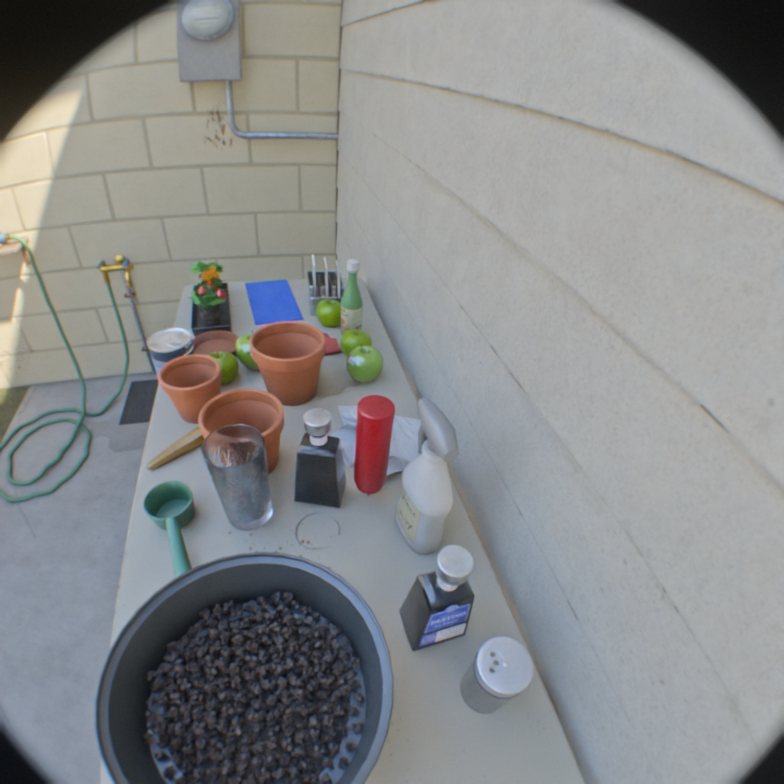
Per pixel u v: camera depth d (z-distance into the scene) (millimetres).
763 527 273
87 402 1994
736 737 288
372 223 1268
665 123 296
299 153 1679
